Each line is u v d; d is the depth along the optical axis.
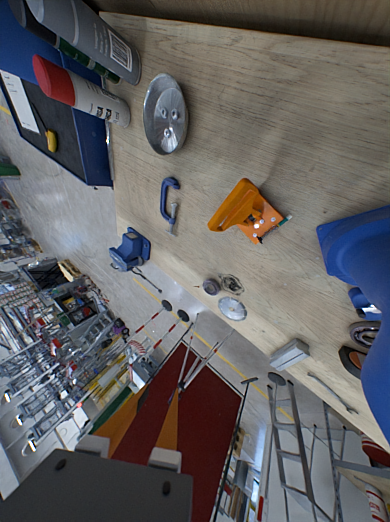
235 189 0.245
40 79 0.306
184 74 0.318
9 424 8.736
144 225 0.634
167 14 0.315
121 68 0.338
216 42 0.270
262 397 2.216
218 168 0.363
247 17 0.250
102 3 0.366
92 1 0.375
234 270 0.470
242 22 0.262
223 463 1.530
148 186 0.521
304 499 1.175
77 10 0.252
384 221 0.204
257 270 0.425
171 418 0.158
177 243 0.566
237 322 0.570
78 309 6.043
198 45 0.285
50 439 8.808
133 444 1.441
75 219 3.373
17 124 0.730
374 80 0.201
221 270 0.501
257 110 0.279
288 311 0.426
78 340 5.258
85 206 2.780
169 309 2.603
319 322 0.389
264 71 0.253
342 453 1.393
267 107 0.269
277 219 0.321
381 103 0.205
